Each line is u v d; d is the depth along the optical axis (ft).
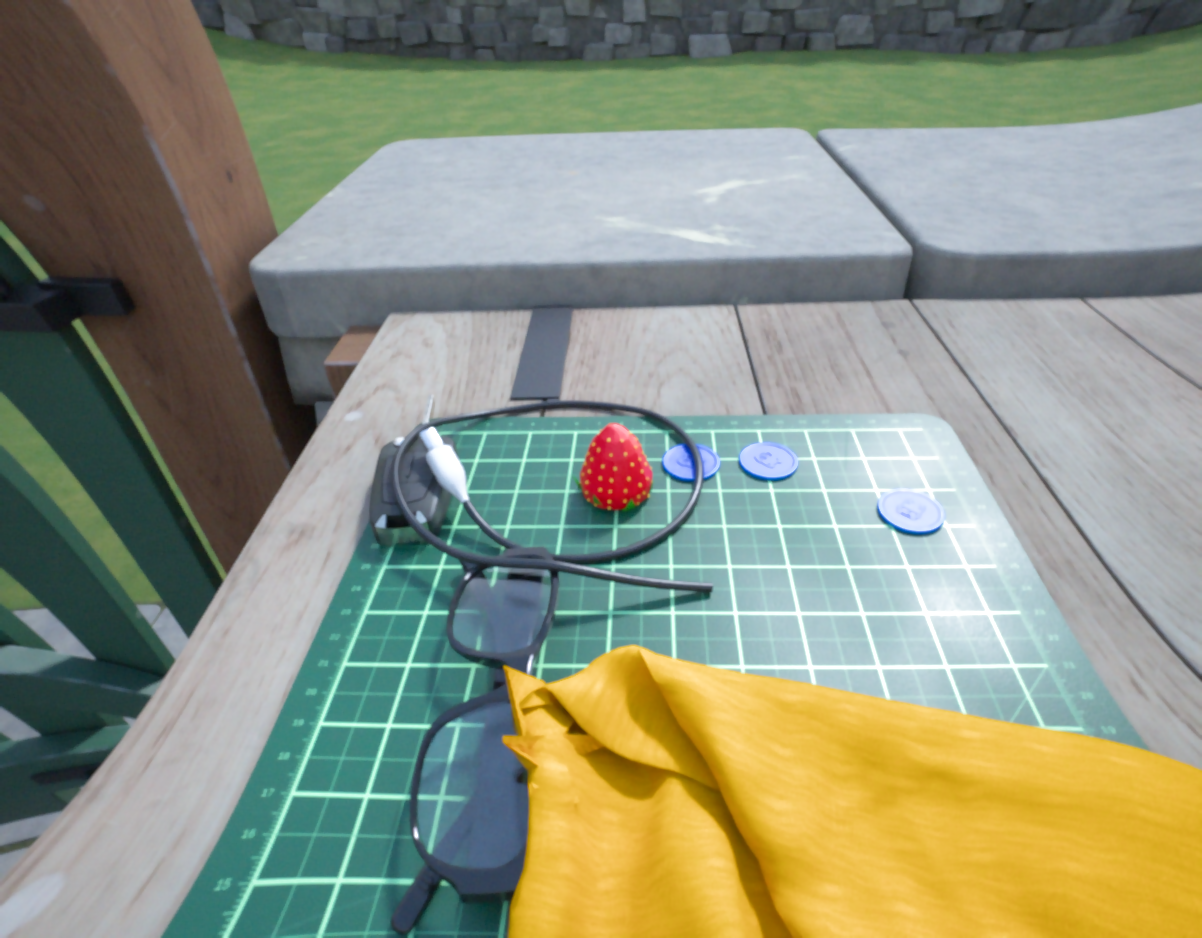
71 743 2.840
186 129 1.599
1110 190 2.013
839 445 1.191
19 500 2.110
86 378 1.841
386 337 1.585
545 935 0.566
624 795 0.705
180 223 1.598
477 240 1.806
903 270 1.694
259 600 0.958
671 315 1.637
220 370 1.845
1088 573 0.954
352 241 1.830
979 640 0.859
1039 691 0.797
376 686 0.830
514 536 1.032
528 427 1.261
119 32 1.459
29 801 3.186
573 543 1.016
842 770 0.688
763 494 1.093
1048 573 0.957
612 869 0.648
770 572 0.960
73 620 2.464
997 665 0.828
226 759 0.769
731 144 2.545
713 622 0.894
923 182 2.121
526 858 0.607
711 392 1.359
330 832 0.692
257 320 1.887
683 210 1.955
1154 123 2.568
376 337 1.586
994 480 1.121
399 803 0.715
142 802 0.738
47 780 2.880
